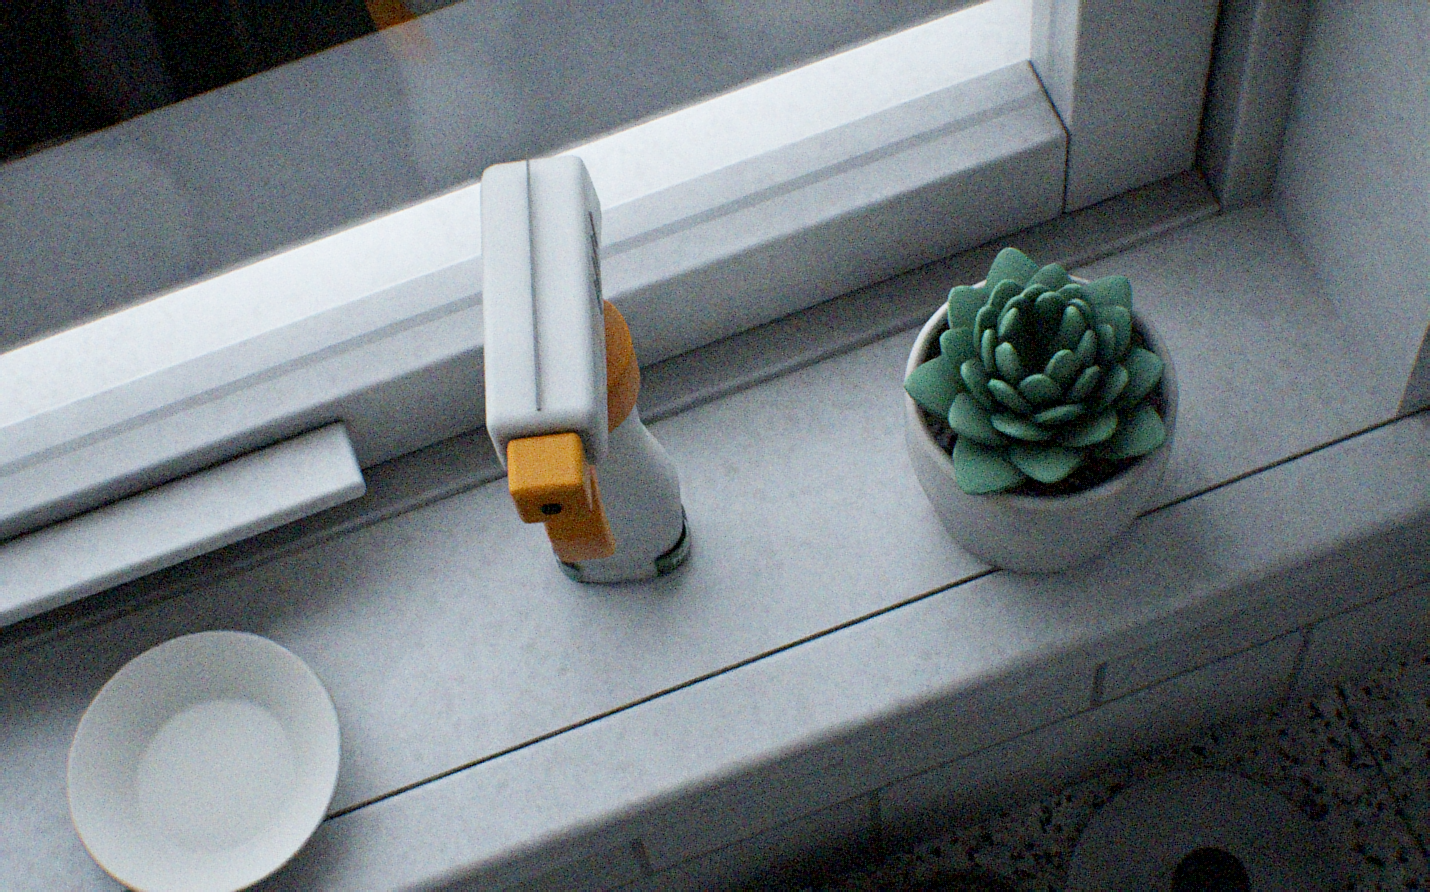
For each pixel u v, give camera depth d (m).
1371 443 0.627
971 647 0.613
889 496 0.637
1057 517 0.573
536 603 0.634
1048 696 0.700
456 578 0.640
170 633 0.643
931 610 0.620
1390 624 0.757
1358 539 0.617
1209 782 0.768
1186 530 0.622
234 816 0.609
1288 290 0.652
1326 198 0.625
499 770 0.613
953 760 0.721
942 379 0.580
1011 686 0.621
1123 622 0.613
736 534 0.637
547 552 0.641
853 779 0.704
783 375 0.658
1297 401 0.636
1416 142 0.555
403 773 0.615
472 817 0.608
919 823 0.765
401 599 0.639
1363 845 0.768
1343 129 0.596
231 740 0.620
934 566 0.625
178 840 0.608
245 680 0.623
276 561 0.649
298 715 0.616
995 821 0.787
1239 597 0.622
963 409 0.571
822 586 0.626
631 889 0.721
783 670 0.617
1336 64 0.585
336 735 0.604
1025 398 0.564
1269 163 0.650
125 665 0.620
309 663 0.633
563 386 0.483
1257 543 0.618
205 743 0.620
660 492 0.592
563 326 0.491
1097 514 0.576
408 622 0.636
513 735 0.617
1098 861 0.760
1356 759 0.782
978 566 0.624
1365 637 0.759
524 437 0.483
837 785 0.704
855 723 0.608
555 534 0.520
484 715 0.620
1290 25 0.592
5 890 0.613
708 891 0.750
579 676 0.622
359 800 0.613
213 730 0.621
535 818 0.605
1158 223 0.661
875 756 0.693
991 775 0.747
